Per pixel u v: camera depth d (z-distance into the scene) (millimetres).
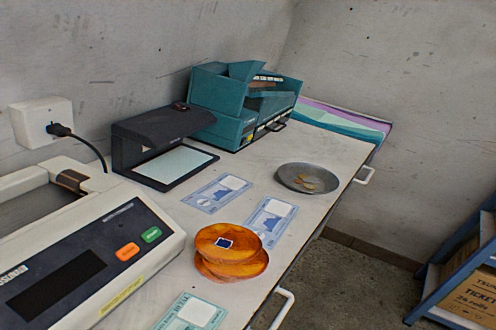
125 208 507
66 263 423
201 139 919
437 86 1219
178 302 501
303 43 1332
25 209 497
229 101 821
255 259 553
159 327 467
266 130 1036
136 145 733
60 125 612
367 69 1285
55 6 546
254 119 888
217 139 896
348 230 1708
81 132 727
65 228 445
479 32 1091
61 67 610
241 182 796
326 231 1757
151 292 517
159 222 530
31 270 398
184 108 778
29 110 563
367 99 1342
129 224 499
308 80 1399
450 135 1285
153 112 744
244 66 793
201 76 818
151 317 483
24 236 423
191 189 749
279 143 1005
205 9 854
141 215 518
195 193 738
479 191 1347
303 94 1439
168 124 707
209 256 514
